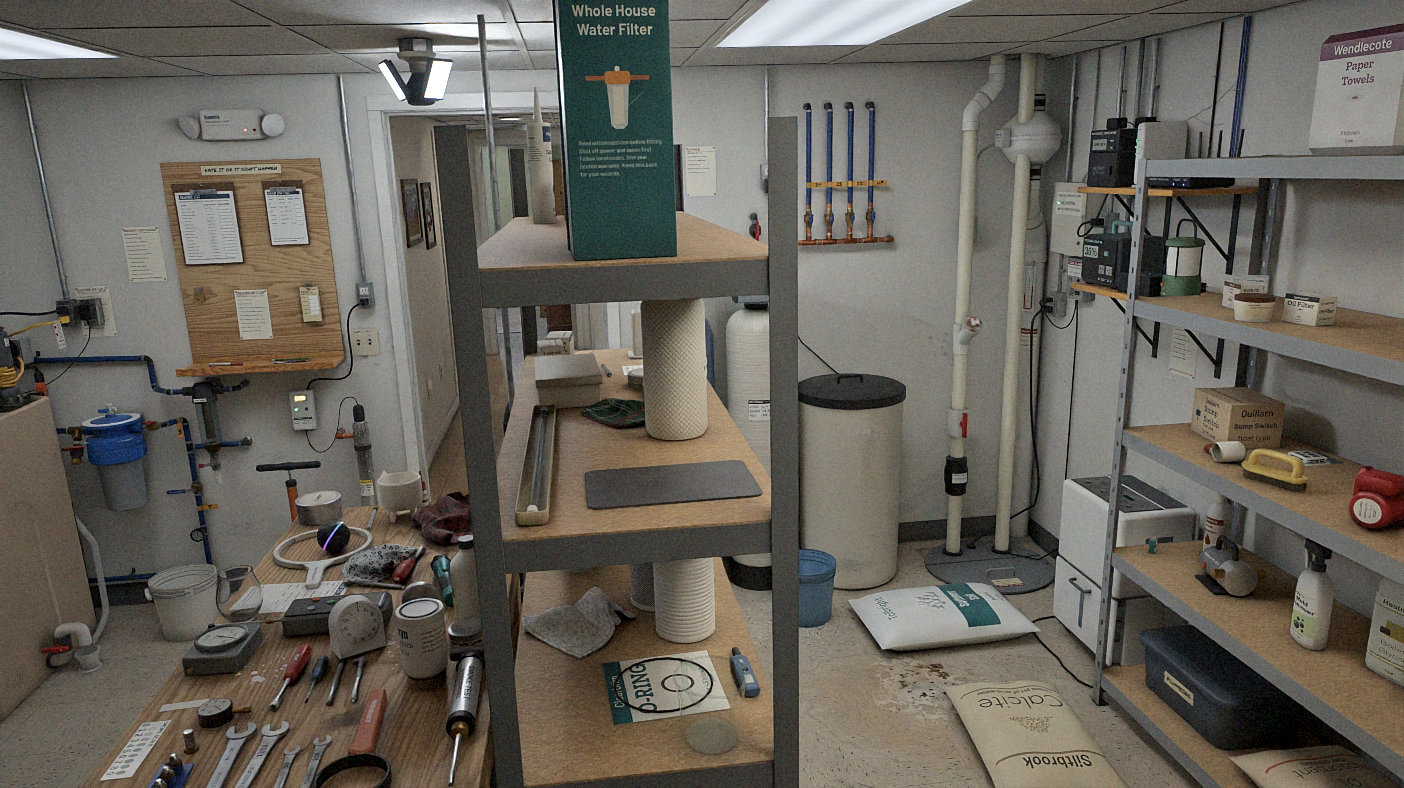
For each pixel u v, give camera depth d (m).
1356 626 2.409
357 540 2.277
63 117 3.513
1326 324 2.237
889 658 3.371
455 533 2.271
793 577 1.286
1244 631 2.402
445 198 1.106
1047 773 2.573
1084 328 3.804
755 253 1.211
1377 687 2.136
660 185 1.177
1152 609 3.118
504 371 8.421
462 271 1.130
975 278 4.121
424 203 6.123
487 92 2.312
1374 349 1.959
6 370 3.406
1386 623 2.149
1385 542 1.960
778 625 1.302
